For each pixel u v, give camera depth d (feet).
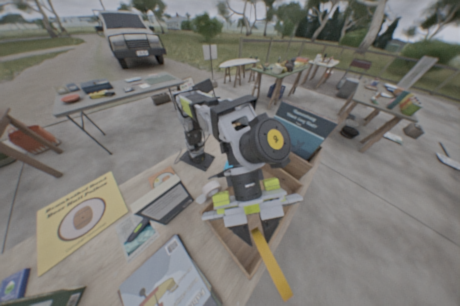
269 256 0.568
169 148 5.811
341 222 3.828
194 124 1.318
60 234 1.412
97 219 1.565
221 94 10.695
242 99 0.603
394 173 5.347
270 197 0.665
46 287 1.097
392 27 124.566
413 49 21.629
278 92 8.770
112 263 1.284
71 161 4.982
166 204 1.317
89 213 1.608
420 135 7.193
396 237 3.529
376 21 35.901
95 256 1.312
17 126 3.954
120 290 1.089
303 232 3.605
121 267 1.268
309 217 3.914
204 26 44.573
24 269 1.127
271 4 107.973
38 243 1.326
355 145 6.650
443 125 9.196
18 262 1.195
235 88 11.923
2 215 3.368
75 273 1.197
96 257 1.307
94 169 4.778
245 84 12.934
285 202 0.687
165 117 7.696
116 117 7.471
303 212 4.021
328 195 4.482
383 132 5.395
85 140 5.916
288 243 3.399
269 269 0.537
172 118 7.649
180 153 2.490
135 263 1.301
